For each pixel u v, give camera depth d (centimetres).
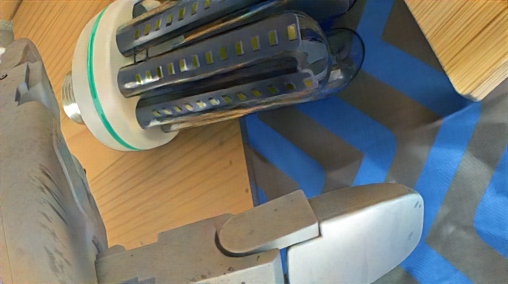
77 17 33.3
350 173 17.9
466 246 14.8
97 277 13.7
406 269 16.5
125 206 29.9
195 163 24.7
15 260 12.1
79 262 12.4
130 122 21.4
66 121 35.3
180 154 25.6
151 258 13.5
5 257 12.2
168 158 26.4
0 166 13.6
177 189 25.9
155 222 27.6
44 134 14.6
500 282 14.1
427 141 15.6
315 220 12.3
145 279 13.0
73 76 22.6
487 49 12.7
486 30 12.7
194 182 24.8
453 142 15.0
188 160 25.1
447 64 13.6
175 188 26.1
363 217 12.2
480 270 14.5
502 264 14.0
